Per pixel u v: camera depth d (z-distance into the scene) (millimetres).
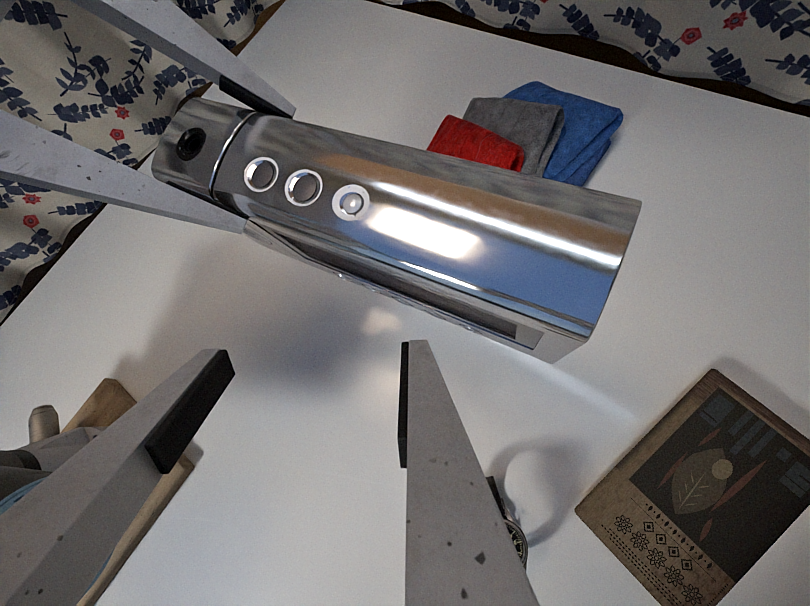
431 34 539
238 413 416
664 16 392
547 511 322
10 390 500
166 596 370
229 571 364
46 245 551
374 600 329
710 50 392
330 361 411
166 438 74
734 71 402
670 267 364
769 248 350
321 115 536
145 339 477
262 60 606
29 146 123
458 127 420
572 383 350
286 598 345
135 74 542
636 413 331
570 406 344
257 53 614
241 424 411
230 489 390
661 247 372
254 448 399
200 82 614
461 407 365
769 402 312
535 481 331
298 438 391
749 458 291
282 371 420
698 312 346
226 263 488
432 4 641
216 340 453
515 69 485
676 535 286
